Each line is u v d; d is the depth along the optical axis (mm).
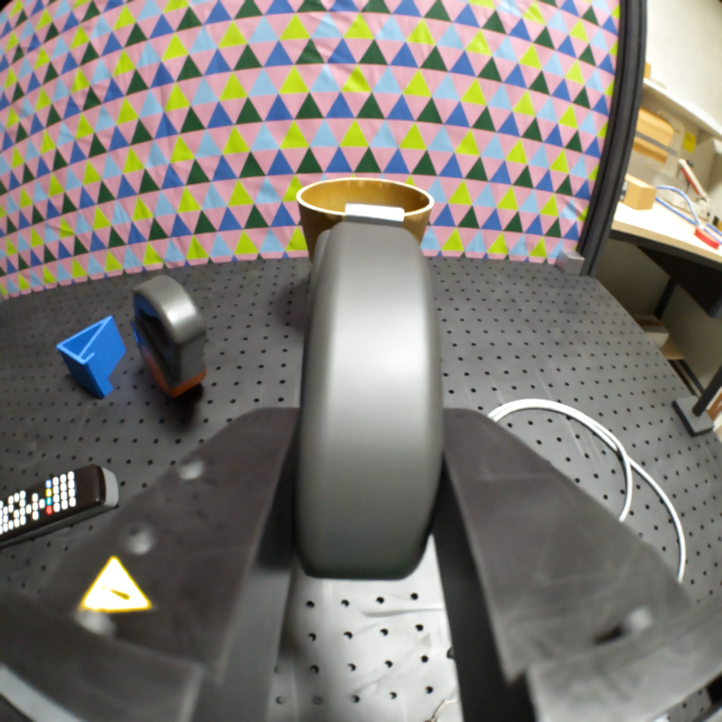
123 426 334
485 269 601
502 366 424
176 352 258
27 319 472
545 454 334
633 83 351
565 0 287
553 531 53
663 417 370
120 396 363
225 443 78
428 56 386
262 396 376
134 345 426
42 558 212
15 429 308
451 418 90
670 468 314
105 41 275
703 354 1357
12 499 227
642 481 305
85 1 197
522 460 73
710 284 903
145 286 263
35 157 367
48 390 363
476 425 87
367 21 343
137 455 311
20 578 189
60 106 324
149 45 308
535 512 58
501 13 326
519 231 599
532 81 407
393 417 74
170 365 296
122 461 304
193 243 555
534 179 529
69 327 454
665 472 311
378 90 423
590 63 368
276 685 183
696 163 1039
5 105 265
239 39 339
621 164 467
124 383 377
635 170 1127
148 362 352
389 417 74
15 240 455
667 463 319
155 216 509
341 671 195
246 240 568
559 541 51
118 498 275
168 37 308
